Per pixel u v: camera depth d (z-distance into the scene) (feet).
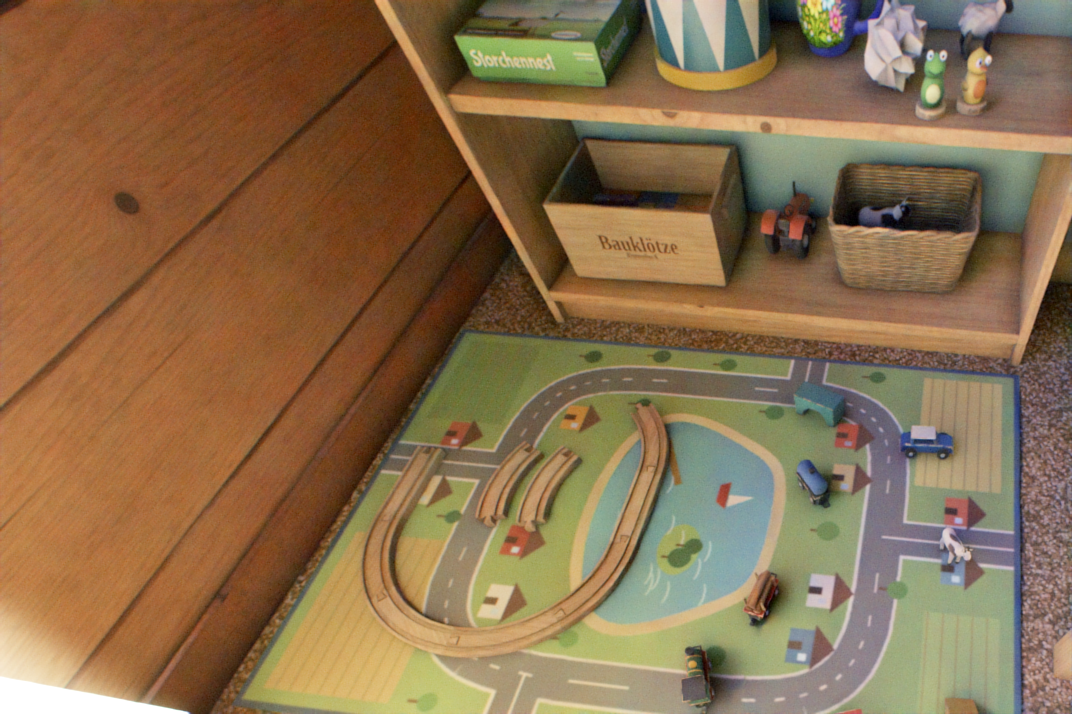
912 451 2.765
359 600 2.500
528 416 2.967
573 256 3.054
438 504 2.725
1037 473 2.800
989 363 3.136
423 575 2.553
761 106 2.259
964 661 2.351
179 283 2.048
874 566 2.554
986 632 2.407
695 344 3.223
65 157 1.742
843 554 2.582
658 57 2.337
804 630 2.419
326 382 2.608
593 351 3.177
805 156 3.106
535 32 2.237
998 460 2.813
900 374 3.078
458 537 2.641
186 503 2.155
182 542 2.163
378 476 2.802
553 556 2.591
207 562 2.246
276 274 2.349
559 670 2.349
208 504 2.228
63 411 1.809
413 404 3.039
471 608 2.478
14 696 0.848
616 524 2.618
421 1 2.163
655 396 3.022
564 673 2.343
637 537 2.586
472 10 2.393
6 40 1.605
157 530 2.080
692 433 2.907
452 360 3.155
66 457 1.829
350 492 2.758
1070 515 2.689
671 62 2.292
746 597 2.490
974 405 2.974
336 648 2.401
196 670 2.230
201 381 2.149
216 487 2.242
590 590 2.468
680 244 2.919
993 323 2.975
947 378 3.062
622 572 2.517
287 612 2.500
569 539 2.631
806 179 3.215
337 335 2.629
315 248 2.484
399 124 2.788
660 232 2.871
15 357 1.698
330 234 2.538
